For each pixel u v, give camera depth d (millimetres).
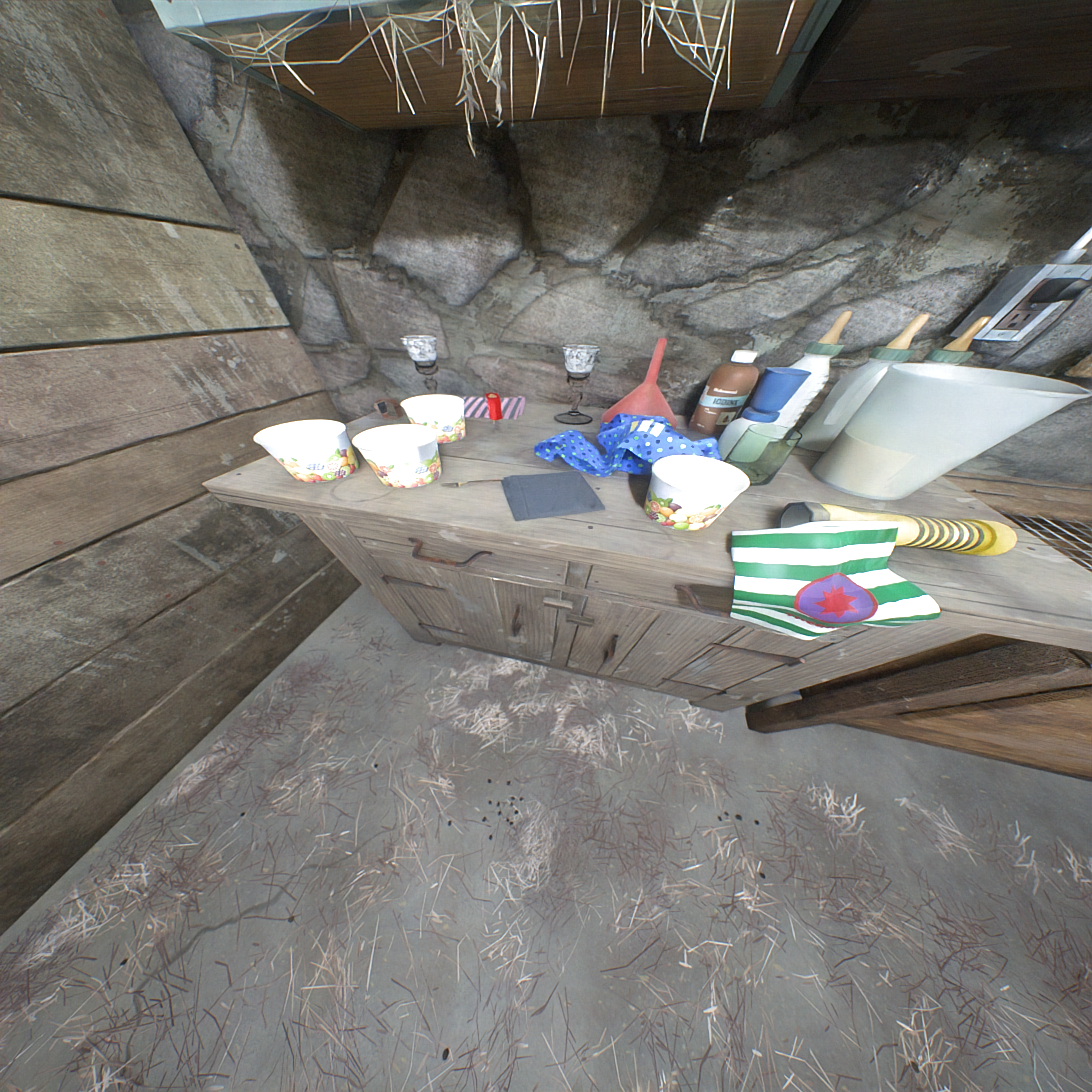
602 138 425
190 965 526
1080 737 420
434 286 614
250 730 802
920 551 336
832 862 643
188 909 571
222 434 664
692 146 427
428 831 662
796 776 757
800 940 563
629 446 397
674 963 541
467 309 648
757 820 691
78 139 428
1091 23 252
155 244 514
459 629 811
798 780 751
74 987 507
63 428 474
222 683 792
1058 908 601
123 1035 476
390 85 358
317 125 479
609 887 608
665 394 695
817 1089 457
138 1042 472
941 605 277
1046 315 428
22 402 436
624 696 897
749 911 589
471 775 742
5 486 441
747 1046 482
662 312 578
